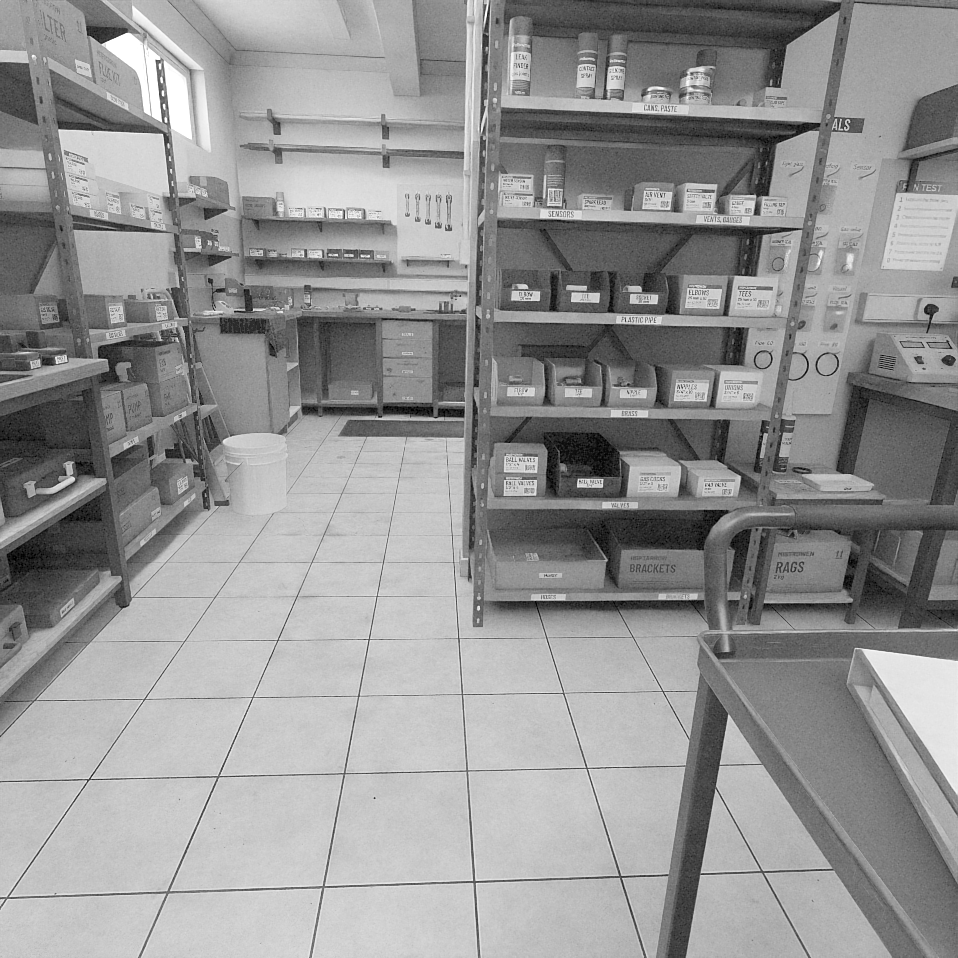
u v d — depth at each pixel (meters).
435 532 3.007
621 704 1.814
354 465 4.041
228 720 1.704
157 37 3.931
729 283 1.956
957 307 2.324
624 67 1.762
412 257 5.486
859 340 2.380
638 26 1.969
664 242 2.231
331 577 2.528
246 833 1.362
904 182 2.215
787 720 0.542
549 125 2.026
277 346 4.222
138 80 2.569
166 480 2.806
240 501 3.143
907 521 0.649
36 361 1.786
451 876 1.277
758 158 2.145
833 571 2.275
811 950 1.154
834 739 0.520
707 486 2.132
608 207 1.956
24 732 1.639
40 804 1.420
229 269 5.134
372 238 5.544
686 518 2.557
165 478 2.820
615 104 1.735
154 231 2.816
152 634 2.097
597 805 1.462
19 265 2.544
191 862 1.291
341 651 2.032
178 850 1.317
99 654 1.980
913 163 2.193
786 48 2.020
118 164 3.330
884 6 2.052
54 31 1.944
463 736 1.669
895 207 2.239
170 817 1.396
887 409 2.469
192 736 1.641
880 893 0.357
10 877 1.248
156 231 2.817
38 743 1.602
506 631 2.175
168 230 2.696
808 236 1.870
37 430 2.296
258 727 1.681
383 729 1.686
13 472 1.785
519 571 2.171
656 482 2.121
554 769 1.566
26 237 2.586
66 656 1.964
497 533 2.434
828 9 1.796
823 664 0.624
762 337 2.322
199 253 4.042
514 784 1.515
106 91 2.182
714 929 1.186
